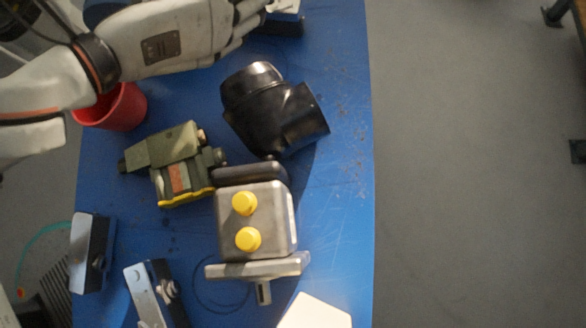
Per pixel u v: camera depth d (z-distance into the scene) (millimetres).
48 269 1084
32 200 1447
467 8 1284
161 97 559
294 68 531
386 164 1230
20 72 250
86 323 511
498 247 1111
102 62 288
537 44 1210
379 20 1332
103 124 472
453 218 1158
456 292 1110
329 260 474
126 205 535
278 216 385
